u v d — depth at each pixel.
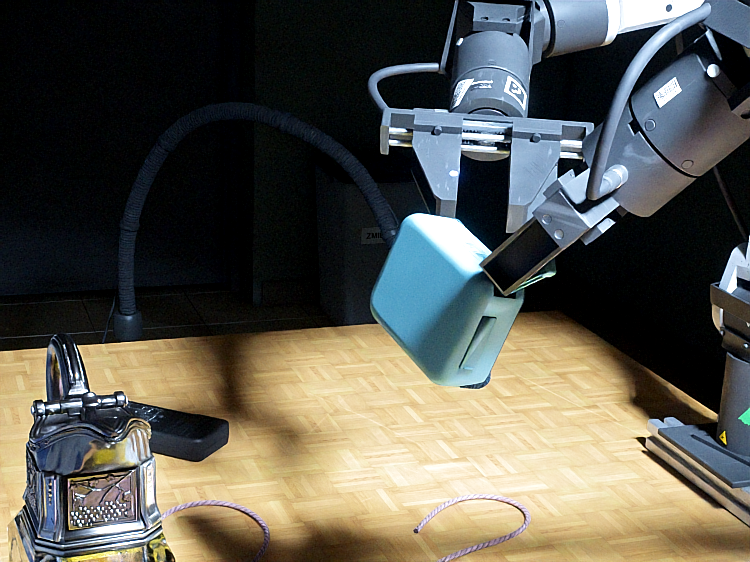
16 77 4.261
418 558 1.140
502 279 0.821
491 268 0.820
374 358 1.610
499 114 0.995
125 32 4.326
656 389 1.540
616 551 1.163
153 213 4.510
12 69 4.251
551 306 4.532
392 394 1.500
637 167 0.747
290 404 1.462
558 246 0.798
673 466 1.328
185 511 1.210
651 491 1.280
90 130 4.375
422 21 4.342
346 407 1.459
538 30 1.081
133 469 0.738
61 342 0.799
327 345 1.649
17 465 1.292
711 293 1.286
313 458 1.329
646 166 0.745
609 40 1.112
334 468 1.308
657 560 1.150
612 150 0.753
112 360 1.575
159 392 1.484
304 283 4.451
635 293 4.218
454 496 1.257
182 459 1.317
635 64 0.685
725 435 1.276
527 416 1.450
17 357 1.575
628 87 0.685
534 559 1.145
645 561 1.147
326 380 1.535
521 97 1.005
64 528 0.733
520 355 1.636
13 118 4.292
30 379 1.509
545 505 1.245
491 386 1.533
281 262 4.416
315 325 4.264
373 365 1.587
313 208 4.400
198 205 4.549
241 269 4.554
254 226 4.355
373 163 4.175
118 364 1.563
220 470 1.295
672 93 0.730
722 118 0.721
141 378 1.523
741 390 1.254
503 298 0.840
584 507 1.243
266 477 1.284
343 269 4.123
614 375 1.580
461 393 1.509
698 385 3.858
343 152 2.400
